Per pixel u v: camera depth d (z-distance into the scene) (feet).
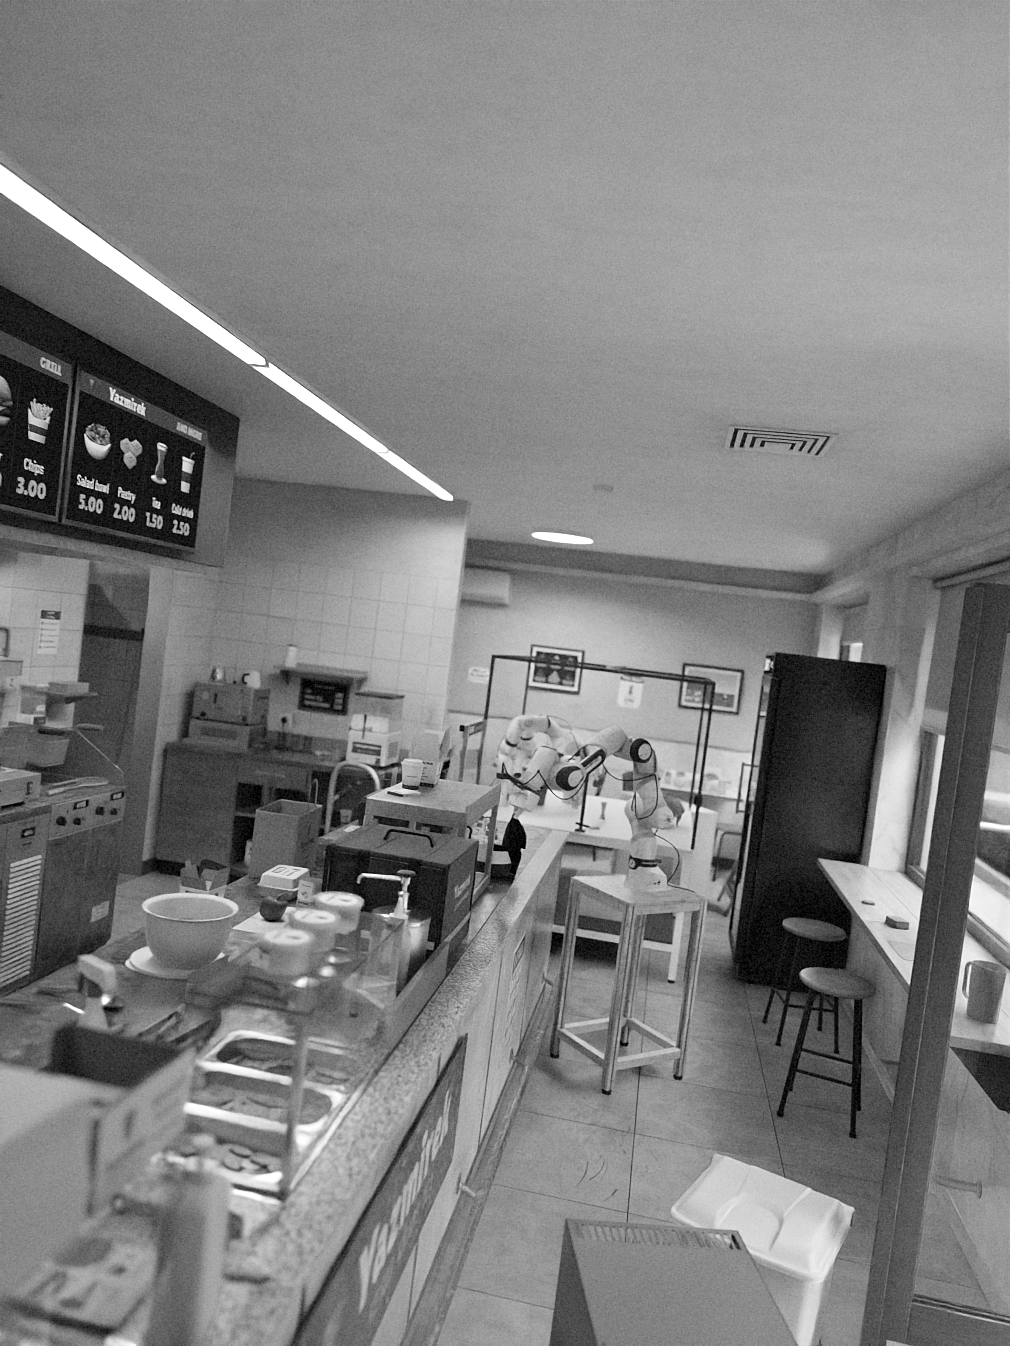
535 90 5.369
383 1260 6.574
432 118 5.796
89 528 11.875
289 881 10.697
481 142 6.007
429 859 9.134
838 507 17.228
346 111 5.836
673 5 4.532
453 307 9.122
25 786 13.744
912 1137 8.209
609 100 5.378
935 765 17.163
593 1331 6.151
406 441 16.010
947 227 6.368
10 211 8.083
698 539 24.120
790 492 16.361
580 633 30.337
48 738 16.034
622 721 30.167
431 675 22.392
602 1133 12.499
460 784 12.294
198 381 13.493
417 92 5.534
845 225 6.515
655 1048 15.420
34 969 14.180
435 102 5.616
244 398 14.229
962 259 6.809
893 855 17.953
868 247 6.802
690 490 17.342
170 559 14.574
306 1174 5.518
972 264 6.869
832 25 4.536
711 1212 8.502
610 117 5.548
